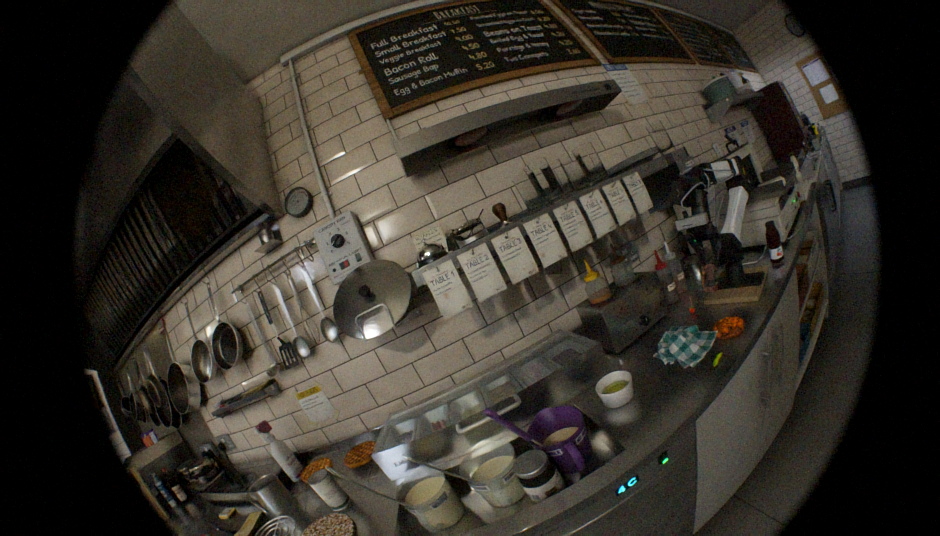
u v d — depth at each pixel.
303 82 0.915
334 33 0.901
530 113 0.920
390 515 0.424
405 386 0.916
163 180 0.538
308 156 0.909
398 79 0.957
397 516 0.419
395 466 0.575
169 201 0.590
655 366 0.560
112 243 0.427
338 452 0.790
